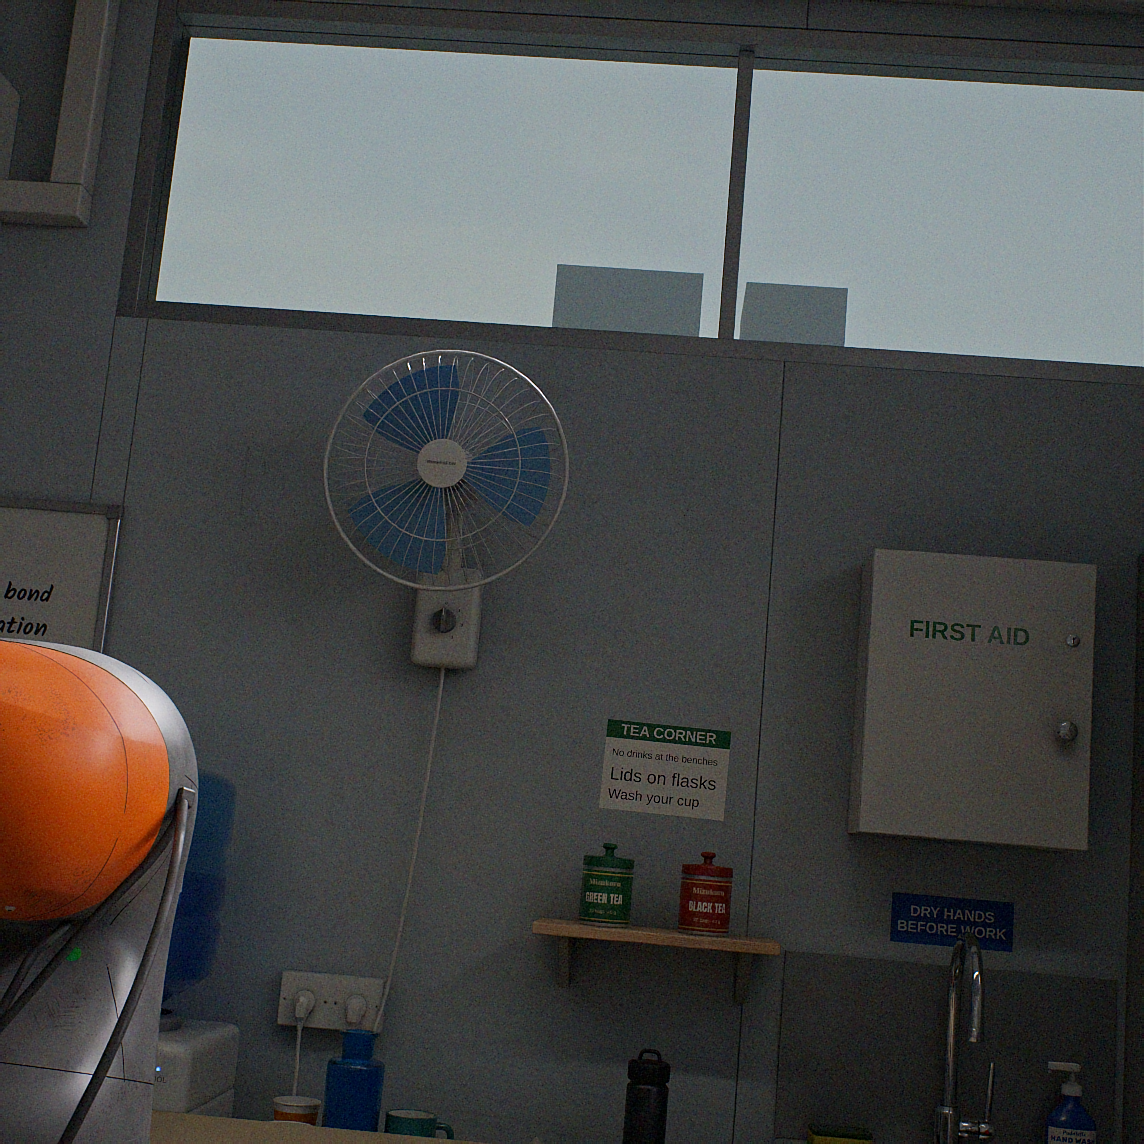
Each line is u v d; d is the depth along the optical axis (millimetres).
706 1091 2688
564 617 2832
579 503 2865
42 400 2945
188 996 2754
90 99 2970
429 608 2783
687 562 2838
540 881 2758
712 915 2609
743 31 3004
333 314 2950
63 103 2971
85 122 2963
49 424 2937
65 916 979
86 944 1009
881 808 2602
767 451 2864
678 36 3008
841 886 2733
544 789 2784
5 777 895
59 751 910
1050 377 2866
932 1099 2661
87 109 2967
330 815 2794
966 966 2701
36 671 946
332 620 2851
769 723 2784
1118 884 2712
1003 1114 2652
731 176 2985
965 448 2848
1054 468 2835
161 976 1039
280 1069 2727
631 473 2869
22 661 953
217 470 2907
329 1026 2699
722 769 2772
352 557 2868
